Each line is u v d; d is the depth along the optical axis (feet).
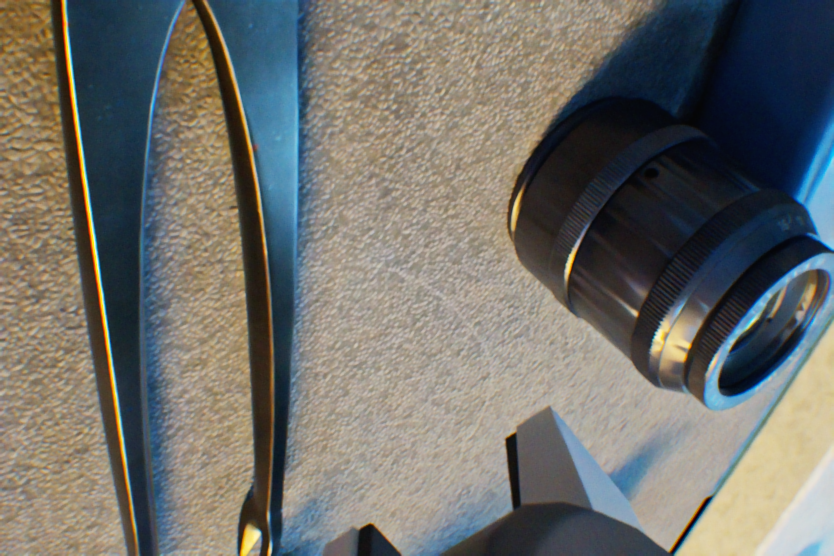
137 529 0.639
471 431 0.901
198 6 0.476
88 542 0.683
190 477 0.708
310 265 0.658
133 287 0.525
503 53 0.651
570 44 0.684
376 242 0.683
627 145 0.694
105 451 0.643
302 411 0.740
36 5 0.453
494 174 0.716
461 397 0.859
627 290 0.672
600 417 1.041
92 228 0.490
